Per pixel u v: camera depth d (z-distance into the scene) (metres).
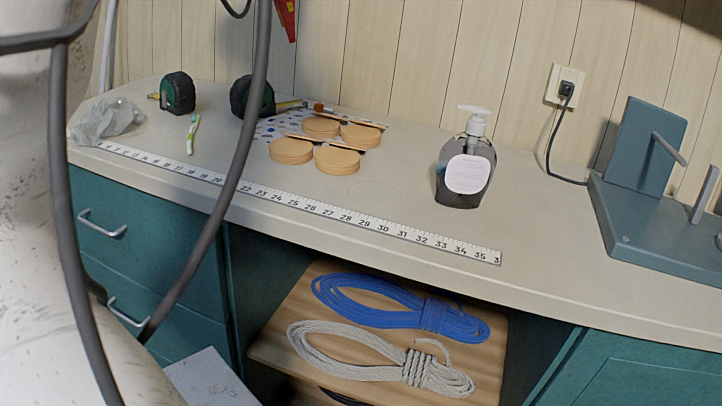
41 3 0.069
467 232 0.549
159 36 1.049
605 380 0.496
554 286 0.463
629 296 0.451
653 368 0.457
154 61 1.095
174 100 0.786
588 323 0.446
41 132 0.097
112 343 0.111
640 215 0.585
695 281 0.476
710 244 0.526
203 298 0.717
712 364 0.416
